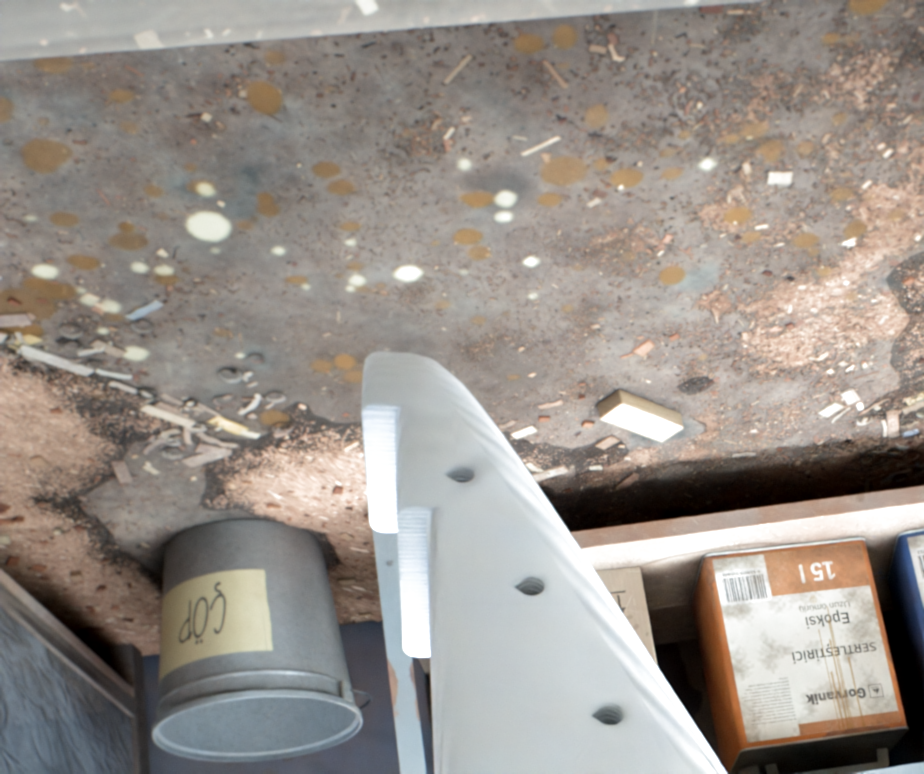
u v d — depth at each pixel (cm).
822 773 211.6
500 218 147.4
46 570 200.8
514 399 182.6
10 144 125.0
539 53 126.5
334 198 139.7
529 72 128.5
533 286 159.9
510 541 7.7
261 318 156.0
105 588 208.9
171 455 179.7
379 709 239.2
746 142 143.3
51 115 122.7
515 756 6.7
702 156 144.1
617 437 197.6
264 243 144.1
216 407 171.3
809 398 197.3
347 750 236.4
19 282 142.8
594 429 194.2
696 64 131.5
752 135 142.4
